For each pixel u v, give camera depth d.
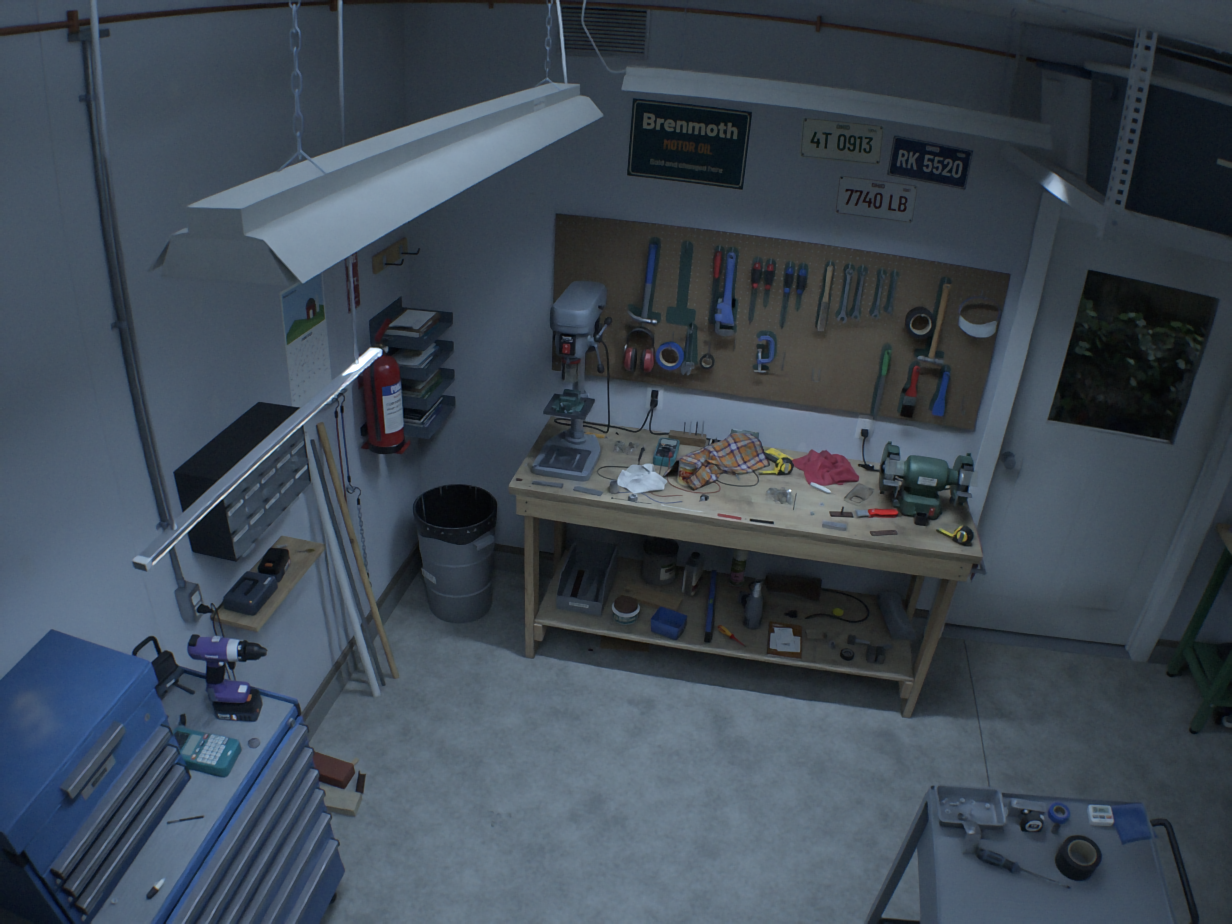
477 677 3.600
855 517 3.205
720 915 2.659
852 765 3.270
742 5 2.840
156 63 1.804
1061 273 3.159
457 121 1.123
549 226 3.388
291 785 2.059
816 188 3.118
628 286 3.425
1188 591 3.607
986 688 3.675
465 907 2.627
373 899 2.613
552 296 3.533
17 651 1.645
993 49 2.731
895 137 2.963
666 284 3.391
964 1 2.135
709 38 2.922
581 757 3.253
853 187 3.085
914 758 3.305
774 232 3.232
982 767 3.258
